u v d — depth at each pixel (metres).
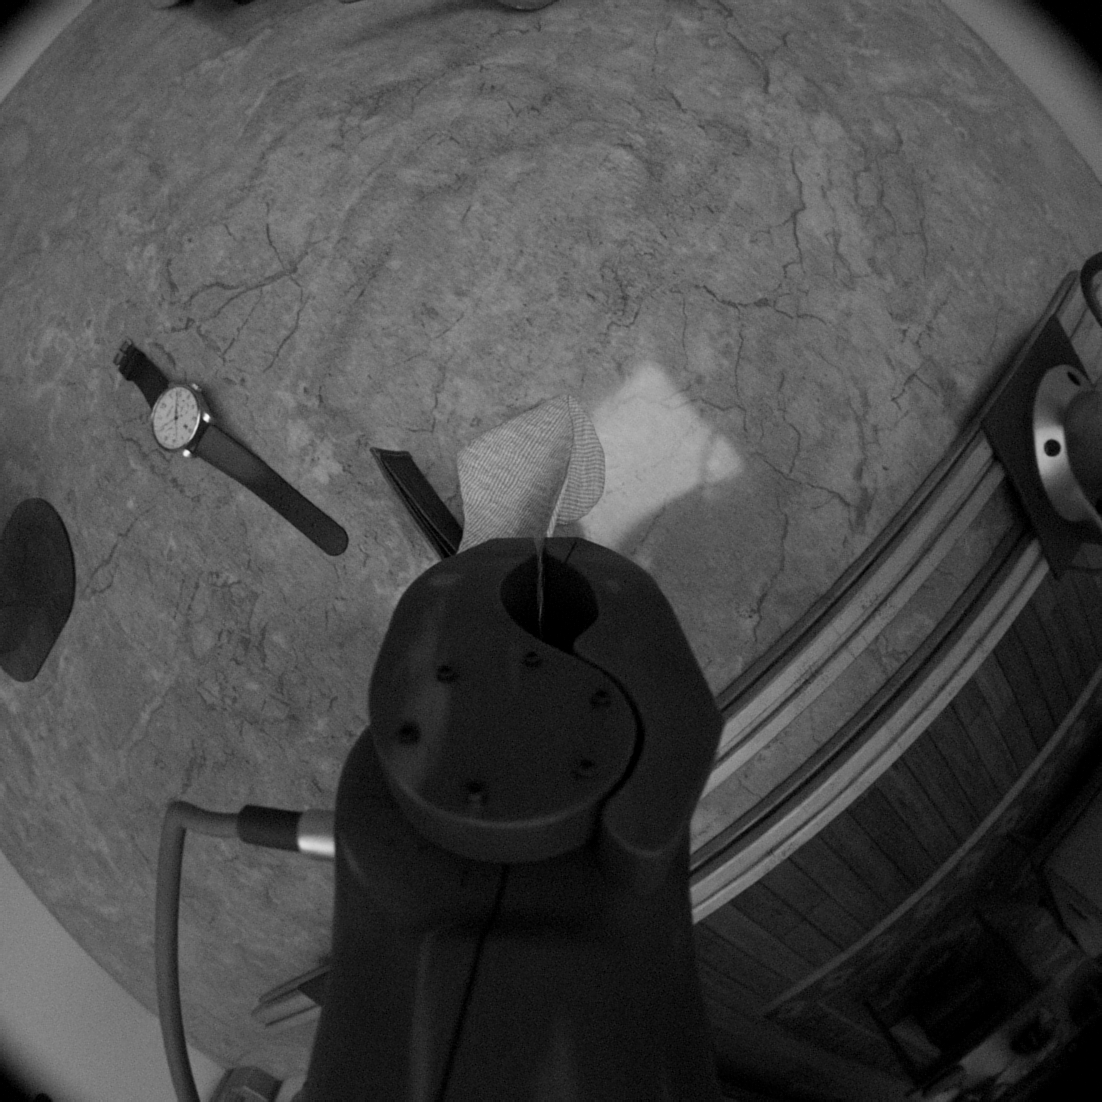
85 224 0.272
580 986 0.050
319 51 0.254
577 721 0.083
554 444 0.241
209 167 0.267
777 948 1.139
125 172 0.267
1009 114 0.229
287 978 0.328
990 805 1.076
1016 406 0.227
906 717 0.254
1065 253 0.242
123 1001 0.337
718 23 0.242
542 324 0.272
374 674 0.094
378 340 0.276
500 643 0.103
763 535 0.278
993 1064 0.695
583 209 0.264
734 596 0.282
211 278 0.275
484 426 0.278
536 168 0.262
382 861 0.069
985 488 0.239
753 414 0.272
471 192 0.265
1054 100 0.204
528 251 0.268
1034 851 0.921
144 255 0.274
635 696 0.088
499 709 0.086
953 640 0.255
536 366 0.274
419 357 0.276
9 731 0.320
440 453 0.281
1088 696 1.030
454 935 0.057
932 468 0.269
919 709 0.259
